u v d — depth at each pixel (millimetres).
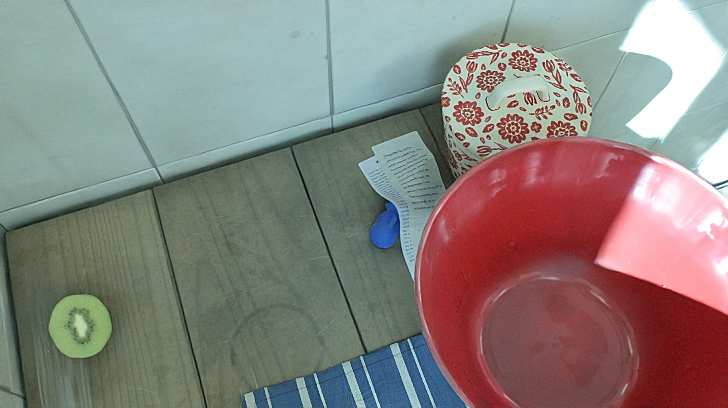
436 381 623
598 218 631
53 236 685
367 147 740
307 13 590
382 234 661
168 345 636
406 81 739
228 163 756
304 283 666
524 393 608
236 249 682
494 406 585
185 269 671
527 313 647
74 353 599
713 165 1442
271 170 724
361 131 749
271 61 629
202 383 620
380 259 679
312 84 683
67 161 652
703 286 578
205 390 617
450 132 631
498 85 613
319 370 627
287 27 597
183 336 640
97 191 713
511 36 735
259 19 576
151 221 694
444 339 575
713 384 537
